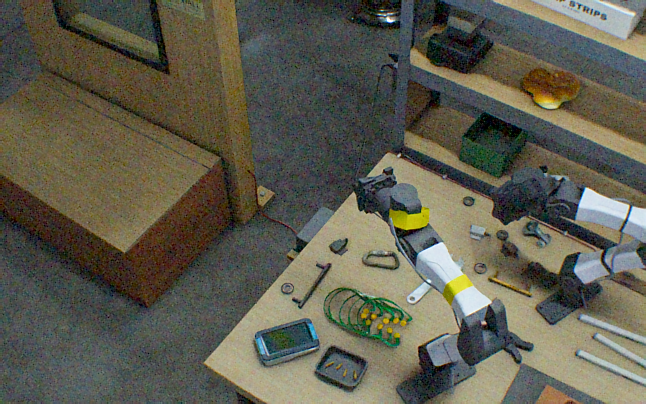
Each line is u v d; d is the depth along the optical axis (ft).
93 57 10.419
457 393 6.122
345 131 12.257
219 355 6.403
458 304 5.054
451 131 7.984
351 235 7.206
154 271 9.896
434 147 7.837
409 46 6.909
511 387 6.119
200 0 8.262
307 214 11.163
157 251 9.757
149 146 10.276
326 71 13.233
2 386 9.384
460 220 7.293
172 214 9.693
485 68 7.018
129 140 10.363
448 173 7.752
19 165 10.118
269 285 10.372
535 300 6.682
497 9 6.080
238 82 9.308
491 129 7.977
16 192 10.337
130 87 10.363
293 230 10.948
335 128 12.306
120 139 10.382
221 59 8.786
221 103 9.346
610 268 6.045
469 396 6.100
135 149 10.247
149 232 9.420
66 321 10.035
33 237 10.986
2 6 15.001
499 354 6.343
